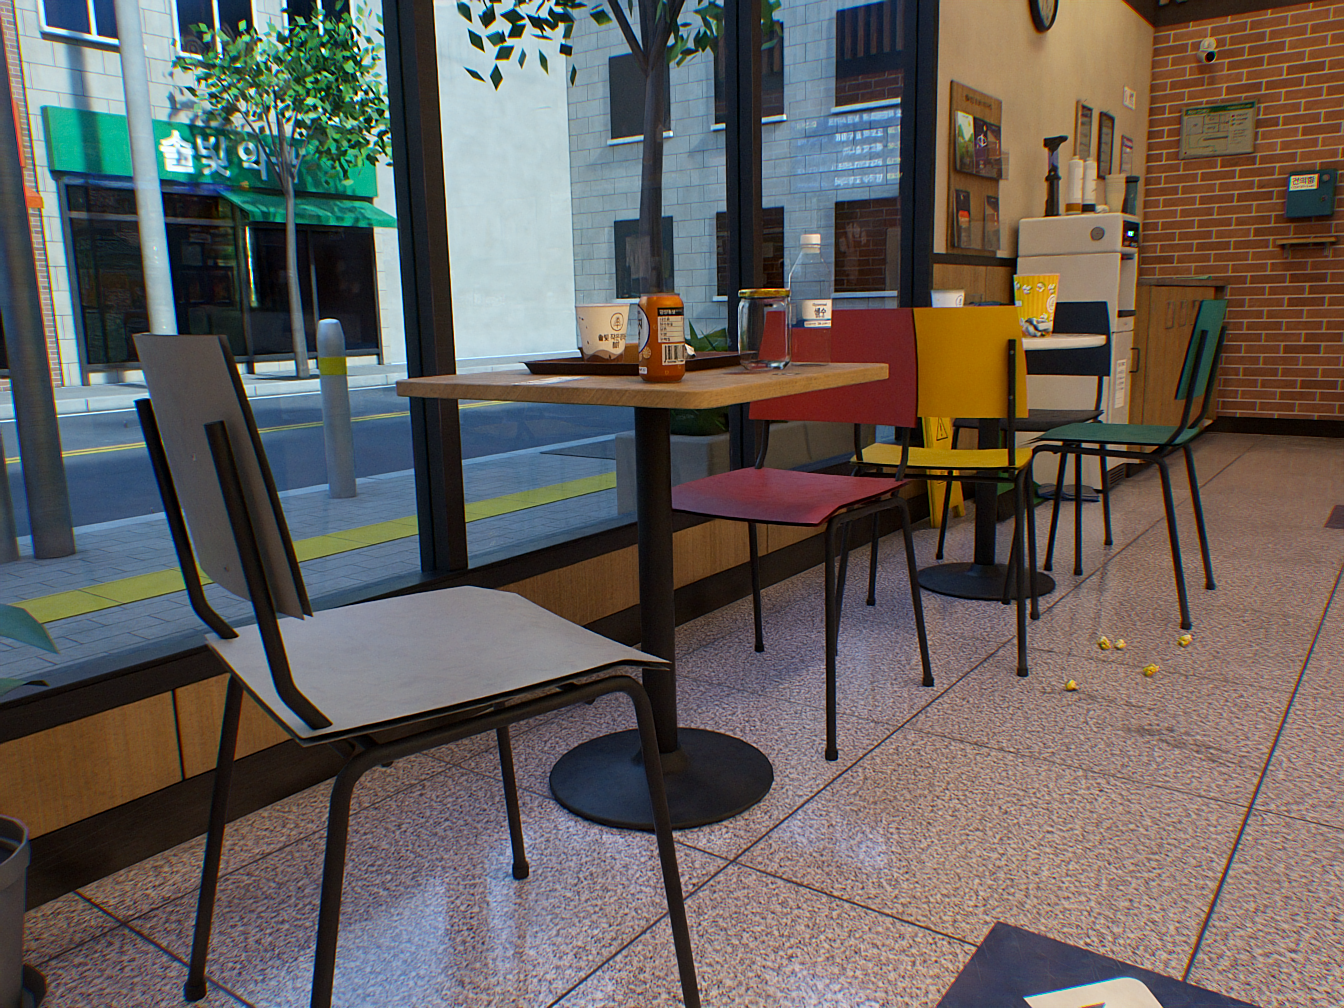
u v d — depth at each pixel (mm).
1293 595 2885
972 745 1962
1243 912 1412
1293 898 1442
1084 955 1327
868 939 1372
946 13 3756
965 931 1384
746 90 2826
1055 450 2748
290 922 1441
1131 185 6087
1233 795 1743
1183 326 5068
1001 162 4268
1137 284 4642
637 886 1511
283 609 904
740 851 1601
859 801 1752
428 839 1659
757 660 2459
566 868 1564
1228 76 5991
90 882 1553
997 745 1959
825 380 1590
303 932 1417
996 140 4216
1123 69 5719
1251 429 6215
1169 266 6333
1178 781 1797
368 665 1141
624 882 1522
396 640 1225
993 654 2462
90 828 1546
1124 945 1347
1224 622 2662
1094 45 5245
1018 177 4524
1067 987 1266
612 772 1825
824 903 1457
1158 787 1777
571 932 1403
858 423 2237
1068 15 4871
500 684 1042
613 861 1580
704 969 1318
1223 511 4021
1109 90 5536
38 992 1285
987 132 4137
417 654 1179
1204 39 6021
